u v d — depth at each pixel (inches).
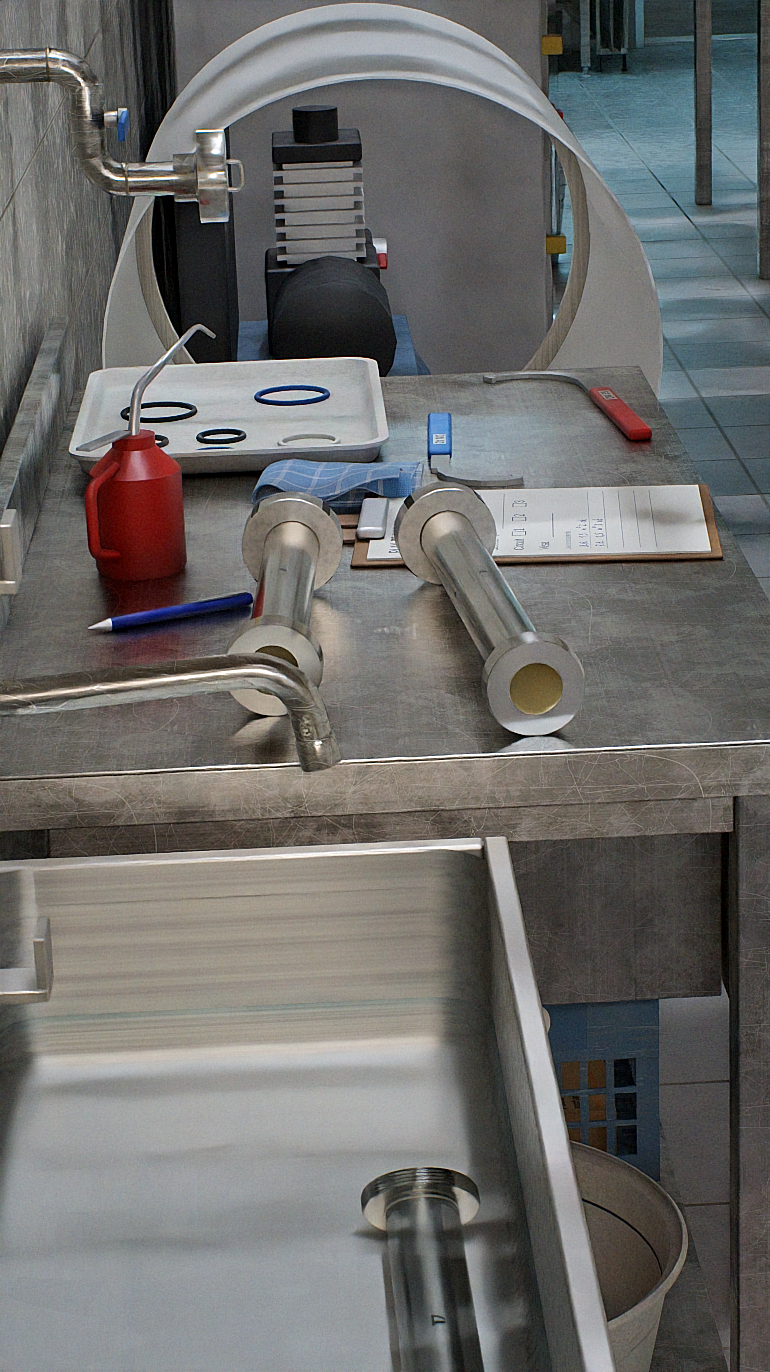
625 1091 113.33
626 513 101.59
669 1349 102.96
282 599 86.28
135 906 77.95
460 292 212.00
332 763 65.52
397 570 96.87
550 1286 60.70
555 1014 112.01
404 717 82.88
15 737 82.49
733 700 83.23
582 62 505.78
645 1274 100.81
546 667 82.74
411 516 94.18
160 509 96.36
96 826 80.03
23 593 95.94
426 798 80.14
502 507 102.91
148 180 100.00
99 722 83.44
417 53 132.50
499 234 210.82
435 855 77.78
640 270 131.21
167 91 261.35
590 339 150.03
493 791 80.15
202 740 81.67
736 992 83.67
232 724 82.86
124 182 99.98
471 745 80.47
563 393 120.40
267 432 115.02
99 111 99.37
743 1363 87.28
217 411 118.83
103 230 165.93
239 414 118.17
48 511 105.65
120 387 123.19
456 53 137.02
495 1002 76.25
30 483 102.59
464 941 78.27
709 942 85.63
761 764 80.21
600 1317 54.98
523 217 210.51
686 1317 104.94
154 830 81.59
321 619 92.01
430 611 92.39
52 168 132.88
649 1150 114.16
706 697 83.56
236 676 64.78
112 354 131.93
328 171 183.08
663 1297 96.94
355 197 183.64
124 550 96.57
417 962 78.75
